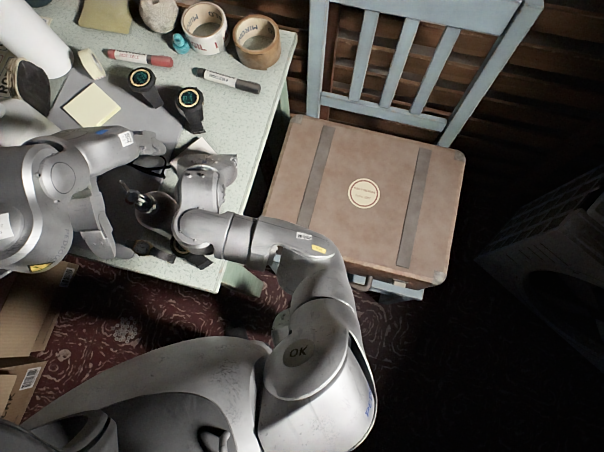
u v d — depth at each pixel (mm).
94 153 361
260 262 439
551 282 1338
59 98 756
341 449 275
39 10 816
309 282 375
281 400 265
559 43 866
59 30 802
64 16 811
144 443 239
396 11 678
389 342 1339
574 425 1268
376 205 834
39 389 1309
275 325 713
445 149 868
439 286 1388
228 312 1370
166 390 268
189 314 1369
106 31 801
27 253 281
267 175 1506
